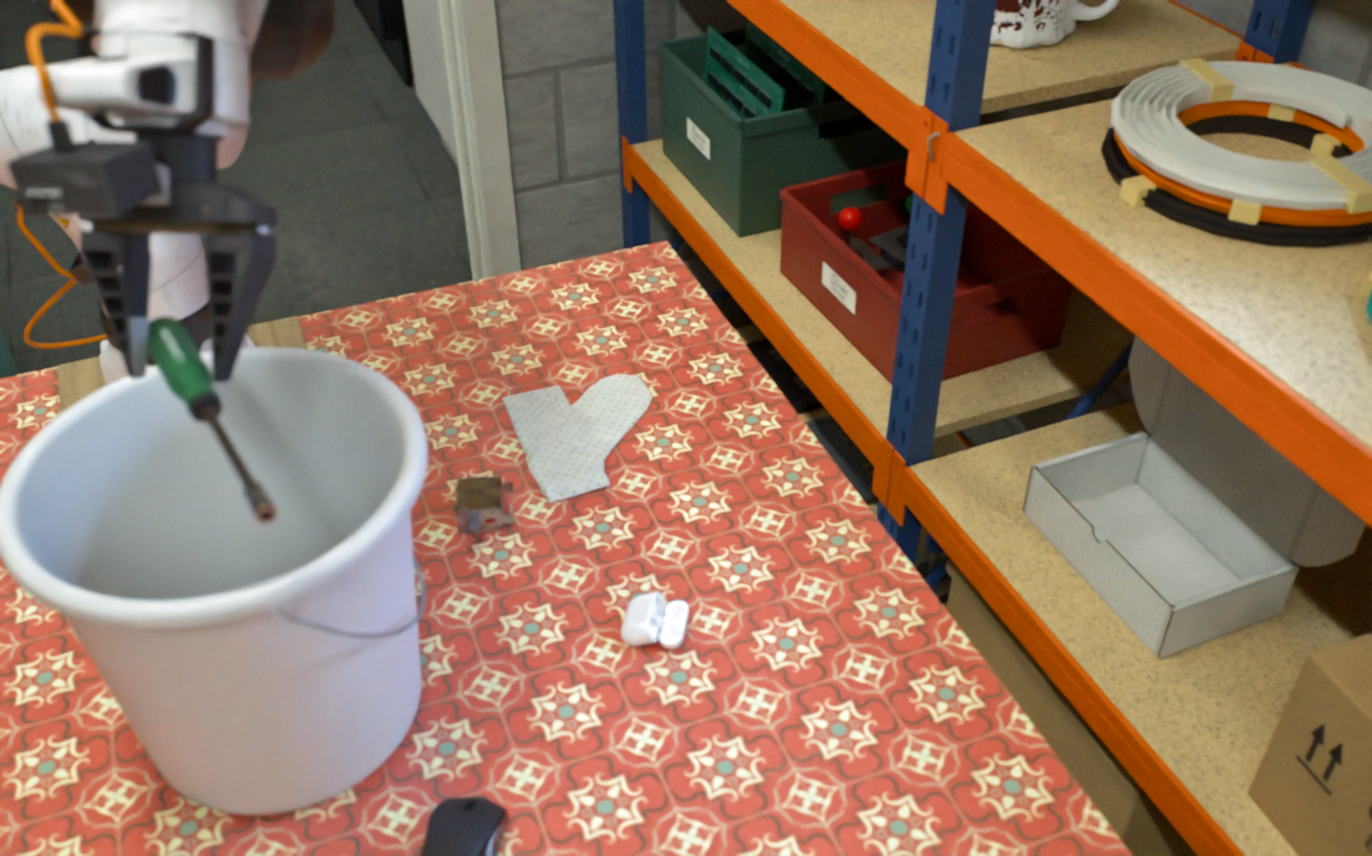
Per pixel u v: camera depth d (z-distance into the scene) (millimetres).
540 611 1207
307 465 1107
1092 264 1172
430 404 1454
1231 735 1297
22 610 1214
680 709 1117
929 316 1488
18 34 4248
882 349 1749
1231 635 1401
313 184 3431
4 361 2212
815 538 1280
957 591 1670
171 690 912
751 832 1021
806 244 1871
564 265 1682
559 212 2513
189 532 1110
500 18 2245
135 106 759
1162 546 1504
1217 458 1446
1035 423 2177
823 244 1823
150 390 1035
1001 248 1880
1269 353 1032
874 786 1054
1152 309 1110
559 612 1206
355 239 3208
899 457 1625
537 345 1542
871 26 1563
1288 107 1303
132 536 1065
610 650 1169
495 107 2320
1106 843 1011
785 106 2102
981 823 1026
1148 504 1560
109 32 795
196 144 821
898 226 2024
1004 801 1042
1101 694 1339
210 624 863
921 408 1574
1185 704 1328
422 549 1273
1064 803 1040
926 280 1461
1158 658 1376
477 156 2363
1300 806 1171
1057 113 1373
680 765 1071
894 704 1119
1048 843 1011
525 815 1035
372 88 3898
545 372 1500
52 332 2902
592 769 1069
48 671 1156
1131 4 1611
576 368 1505
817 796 1047
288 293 3019
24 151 1185
